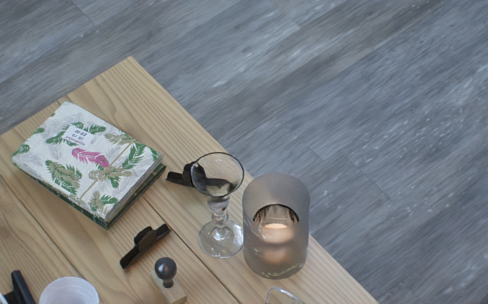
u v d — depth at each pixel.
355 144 2.595
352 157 2.572
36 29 2.836
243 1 2.878
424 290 2.358
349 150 2.585
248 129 2.626
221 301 1.500
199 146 1.656
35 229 1.573
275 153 2.583
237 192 1.606
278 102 2.674
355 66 2.738
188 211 1.588
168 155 1.647
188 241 1.557
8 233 1.569
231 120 2.643
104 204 1.540
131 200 1.585
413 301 2.343
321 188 2.522
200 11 2.859
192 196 1.603
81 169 1.576
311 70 2.732
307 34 2.805
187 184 1.596
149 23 2.838
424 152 2.578
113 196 1.548
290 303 1.496
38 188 1.616
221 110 2.662
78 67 2.753
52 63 2.763
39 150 1.597
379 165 2.558
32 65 2.761
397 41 2.787
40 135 1.614
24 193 1.611
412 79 2.711
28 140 1.609
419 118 2.638
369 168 2.553
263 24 2.828
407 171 2.546
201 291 1.509
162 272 1.445
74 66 2.755
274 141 2.604
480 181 2.525
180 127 1.678
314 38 2.796
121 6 2.877
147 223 1.577
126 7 2.874
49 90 2.710
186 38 2.803
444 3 2.867
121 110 1.700
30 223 1.579
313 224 2.465
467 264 2.394
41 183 1.613
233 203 1.594
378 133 2.613
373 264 2.400
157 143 1.661
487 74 2.718
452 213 2.475
